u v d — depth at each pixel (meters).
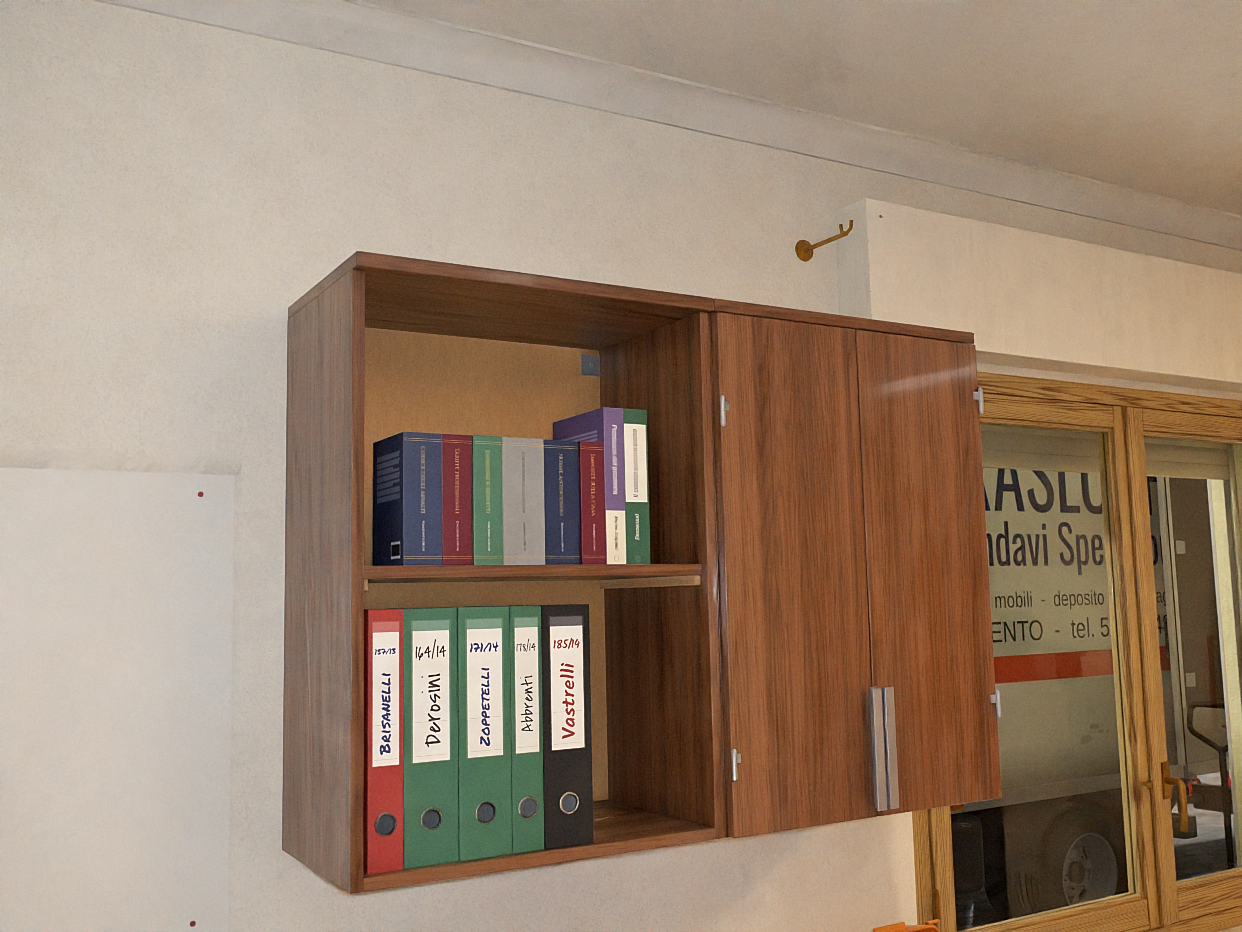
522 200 2.181
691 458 1.941
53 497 1.726
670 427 1.999
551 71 2.216
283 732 1.852
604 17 2.061
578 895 2.082
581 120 2.267
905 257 2.529
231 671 1.826
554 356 2.172
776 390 1.976
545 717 1.729
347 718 1.582
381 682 1.614
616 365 2.165
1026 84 2.374
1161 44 2.211
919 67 2.286
